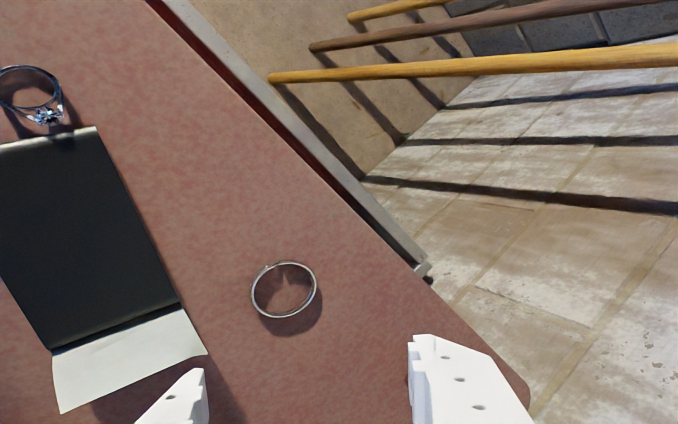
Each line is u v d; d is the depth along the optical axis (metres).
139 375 0.159
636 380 0.463
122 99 0.173
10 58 0.154
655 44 0.448
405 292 0.258
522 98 1.136
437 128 1.276
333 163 0.606
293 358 0.228
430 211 0.942
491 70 0.598
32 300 0.162
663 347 0.475
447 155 1.105
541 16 0.647
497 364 0.309
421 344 0.102
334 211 0.226
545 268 0.648
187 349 0.170
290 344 0.226
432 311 0.271
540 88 1.126
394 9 1.037
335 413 0.247
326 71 0.902
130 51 0.172
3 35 0.152
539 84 1.148
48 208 0.160
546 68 0.538
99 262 0.170
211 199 0.195
